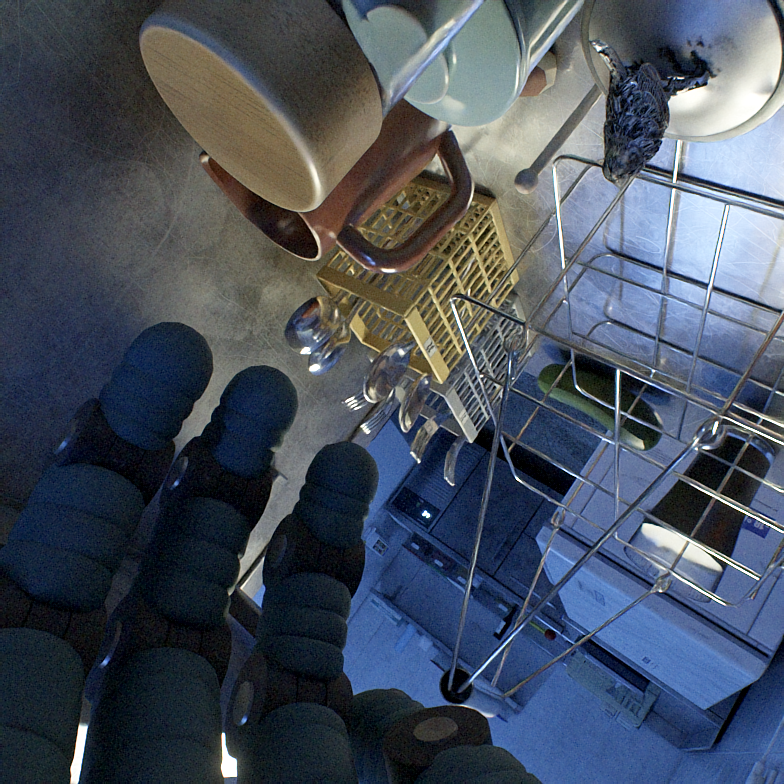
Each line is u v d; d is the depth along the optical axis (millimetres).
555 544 1821
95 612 72
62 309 455
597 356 307
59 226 428
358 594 4648
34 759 55
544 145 460
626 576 1723
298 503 101
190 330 85
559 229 432
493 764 73
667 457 1837
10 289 422
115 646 79
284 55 159
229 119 181
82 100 405
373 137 194
